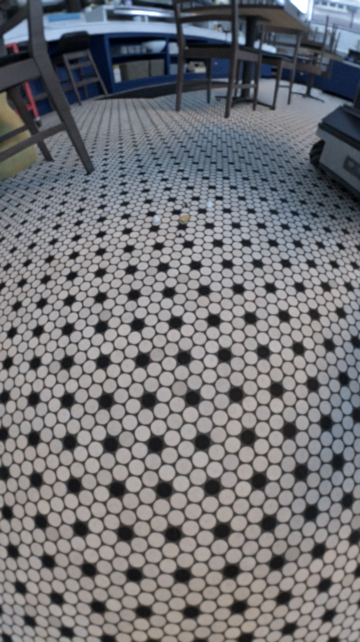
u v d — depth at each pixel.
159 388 0.329
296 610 0.151
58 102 0.445
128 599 0.179
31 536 0.218
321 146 0.594
